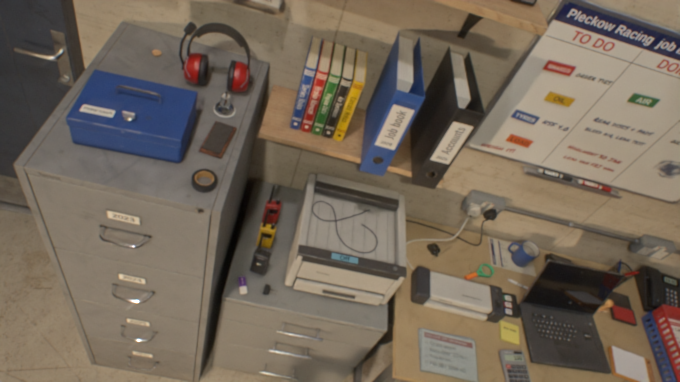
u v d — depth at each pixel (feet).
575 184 5.653
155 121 3.614
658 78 4.608
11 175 7.098
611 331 6.349
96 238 4.033
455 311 5.776
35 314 6.786
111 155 3.649
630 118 4.999
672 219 6.253
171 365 6.320
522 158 5.574
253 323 5.620
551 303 6.166
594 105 4.914
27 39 5.210
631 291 6.921
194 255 4.105
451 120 4.065
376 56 4.761
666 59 4.447
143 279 4.507
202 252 4.056
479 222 6.667
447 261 6.337
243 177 5.308
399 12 4.383
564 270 5.856
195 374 6.515
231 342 6.127
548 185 5.966
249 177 6.359
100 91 3.653
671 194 5.816
